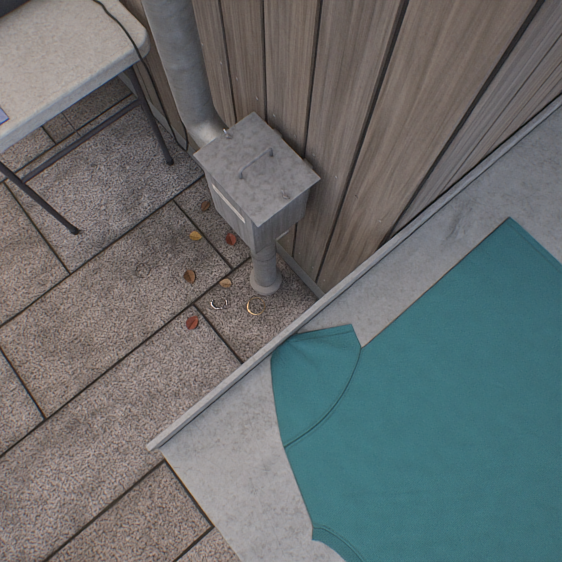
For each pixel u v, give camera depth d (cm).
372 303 87.1
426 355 83.6
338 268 123.9
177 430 79.1
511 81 49.5
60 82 108.3
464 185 89.8
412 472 77.8
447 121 52.9
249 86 92.1
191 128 96.2
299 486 77.7
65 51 111.0
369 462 78.5
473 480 77.3
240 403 82.2
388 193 75.3
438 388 81.8
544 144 96.5
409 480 77.5
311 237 125.3
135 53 112.2
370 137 68.5
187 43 74.4
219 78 102.4
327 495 77.1
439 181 72.3
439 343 84.2
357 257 106.6
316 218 111.9
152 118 154.6
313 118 79.1
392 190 73.6
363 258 103.9
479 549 74.2
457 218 91.9
